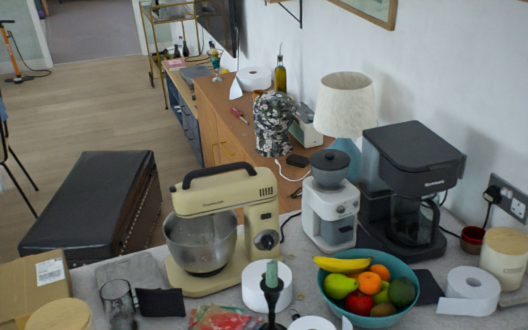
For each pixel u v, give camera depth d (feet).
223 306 4.651
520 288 4.718
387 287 4.412
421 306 4.571
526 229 4.760
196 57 14.455
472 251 5.053
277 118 7.086
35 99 16.608
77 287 4.991
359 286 4.368
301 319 4.102
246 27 11.005
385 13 5.990
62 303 4.078
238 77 9.567
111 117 15.266
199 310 4.609
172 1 14.379
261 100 7.180
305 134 7.472
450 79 5.238
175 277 4.875
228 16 10.842
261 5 9.856
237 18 11.468
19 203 11.670
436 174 4.542
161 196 10.847
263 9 9.800
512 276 4.583
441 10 5.162
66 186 9.242
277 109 7.052
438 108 5.505
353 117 5.964
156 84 17.306
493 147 4.895
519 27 4.352
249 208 4.723
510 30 4.441
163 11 19.353
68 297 4.405
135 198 9.081
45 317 3.970
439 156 4.577
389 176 4.705
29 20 18.108
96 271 5.049
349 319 4.202
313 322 4.072
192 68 13.298
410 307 4.151
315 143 7.590
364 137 5.043
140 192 9.348
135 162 9.846
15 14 17.898
